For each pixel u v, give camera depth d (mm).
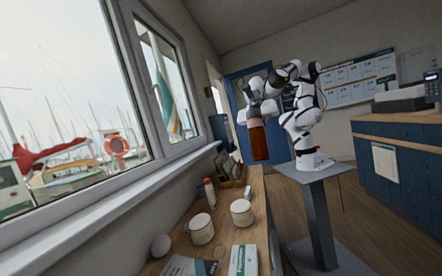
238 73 2468
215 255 453
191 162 742
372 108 1352
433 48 1872
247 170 1135
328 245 905
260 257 411
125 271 427
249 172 1082
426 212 933
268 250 427
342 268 921
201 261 413
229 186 891
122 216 452
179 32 1182
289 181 2215
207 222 516
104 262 383
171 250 518
